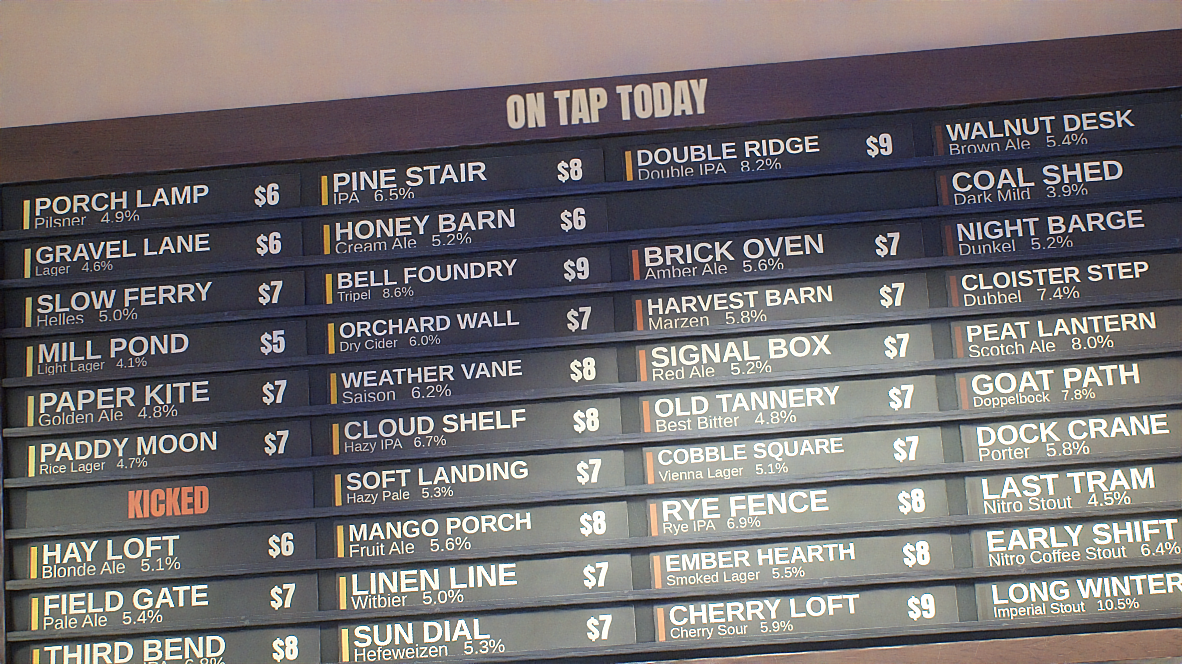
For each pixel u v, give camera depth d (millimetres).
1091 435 3309
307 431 3415
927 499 3314
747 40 3497
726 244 3409
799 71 3423
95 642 3390
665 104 3432
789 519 3325
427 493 3379
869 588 3309
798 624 3297
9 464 3456
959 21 3472
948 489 3324
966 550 3306
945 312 3347
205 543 3399
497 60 3527
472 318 3423
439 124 3459
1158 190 3351
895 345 3358
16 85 3590
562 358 3401
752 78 3428
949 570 3281
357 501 3386
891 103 3402
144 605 3389
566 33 3524
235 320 3446
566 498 3349
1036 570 3270
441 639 3341
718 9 3509
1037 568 3271
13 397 3474
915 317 3350
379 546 3372
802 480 3322
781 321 3366
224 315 3443
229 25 3576
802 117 3411
